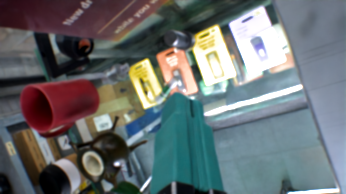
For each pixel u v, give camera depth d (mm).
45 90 274
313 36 207
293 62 230
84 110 329
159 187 93
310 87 218
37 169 1075
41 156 1107
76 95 312
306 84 219
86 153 267
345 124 212
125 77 317
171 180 85
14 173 788
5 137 784
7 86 1089
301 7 206
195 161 99
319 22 203
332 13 197
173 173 86
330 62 206
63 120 294
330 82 210
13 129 1160
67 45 291
